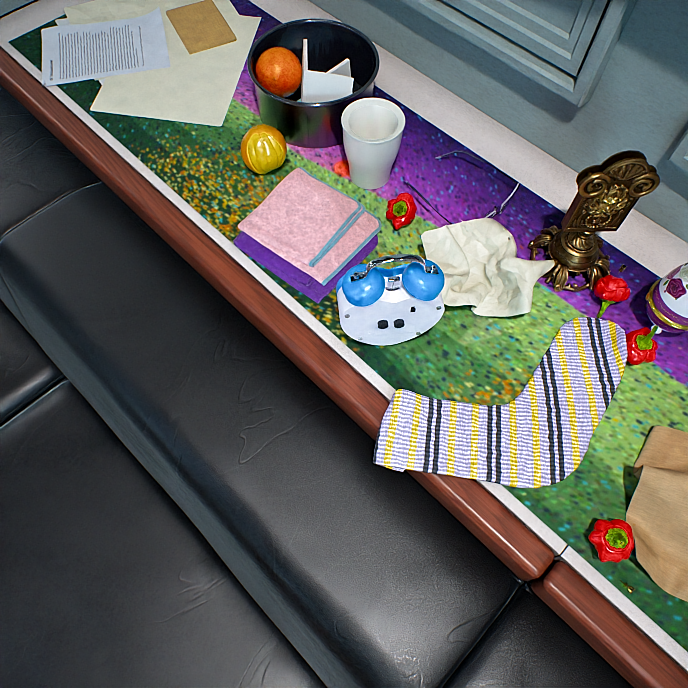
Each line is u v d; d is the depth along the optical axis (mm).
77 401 1102
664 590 570
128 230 840
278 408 707
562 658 586
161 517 1001
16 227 843
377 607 607
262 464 675
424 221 788
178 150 845
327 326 708
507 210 800
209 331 757
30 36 963
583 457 632
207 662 895
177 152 843
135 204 808
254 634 918
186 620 923
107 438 1068
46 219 843
